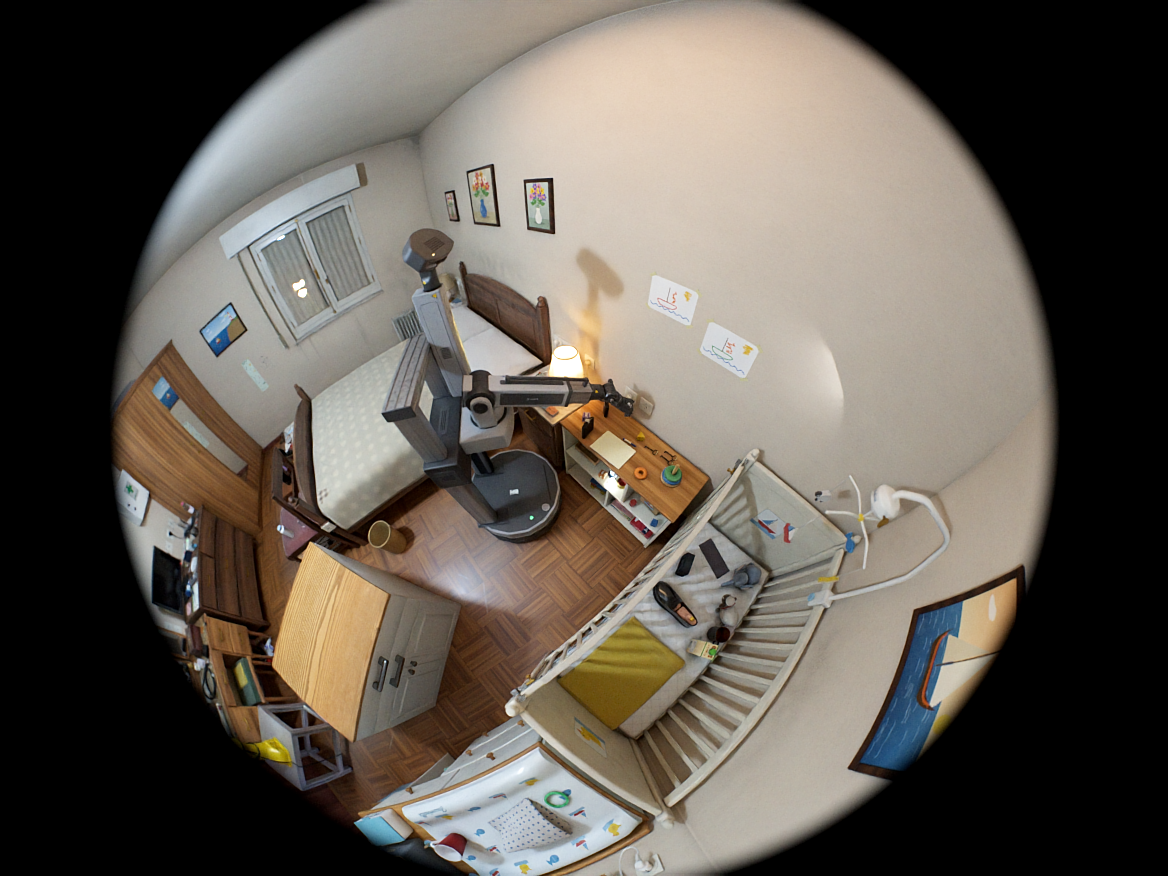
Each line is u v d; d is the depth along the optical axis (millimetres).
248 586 839
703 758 393
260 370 1558
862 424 579
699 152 506
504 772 319
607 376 1548
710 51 215
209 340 878
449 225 1978
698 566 1225
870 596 445
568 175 877
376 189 1544
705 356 976
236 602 618
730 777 249
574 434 1476
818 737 193
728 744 361
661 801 247
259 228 816
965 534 192
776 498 956
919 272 254
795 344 667
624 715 752
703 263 758
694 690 796
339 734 505
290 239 1211
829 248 430
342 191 1247
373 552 1501
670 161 586
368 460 1374
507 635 1274
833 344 564
